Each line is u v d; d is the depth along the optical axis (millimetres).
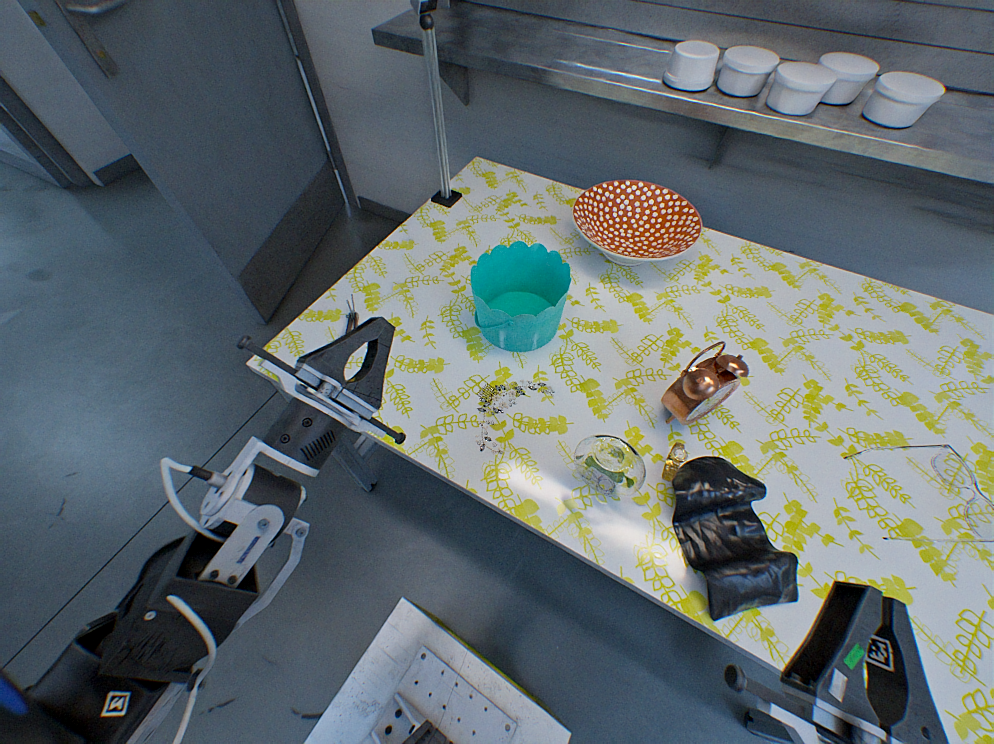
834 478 669
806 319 862
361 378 400
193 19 1267
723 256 973
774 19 1066
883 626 276
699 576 585
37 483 1395
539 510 635
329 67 1707
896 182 1128
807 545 610
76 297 1876
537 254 821
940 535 621
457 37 1197
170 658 300
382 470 1427
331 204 2149
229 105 1437
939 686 520
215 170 1416
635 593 1221
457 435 705
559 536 614
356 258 2044
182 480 1403
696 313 870
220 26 1362
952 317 869
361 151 1966
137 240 2103
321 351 373
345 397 390
